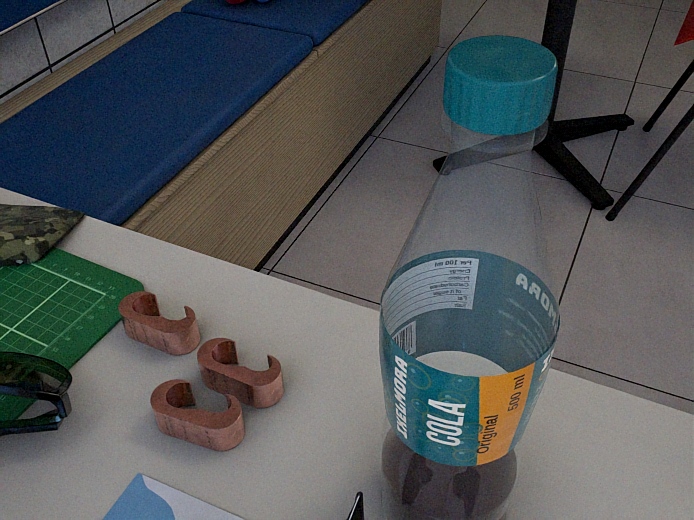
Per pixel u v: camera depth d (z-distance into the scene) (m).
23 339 0.438
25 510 0.356
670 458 0.373
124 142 1.157
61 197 1.048
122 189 1.061
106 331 0.443
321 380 0.414
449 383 0.248
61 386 0.379
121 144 1.153
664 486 0.361
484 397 0.251
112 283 0.475
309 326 0.446
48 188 1.066
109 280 0.477
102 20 1.560
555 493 0.359
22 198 0.552
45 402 0.406
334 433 0.387
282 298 0.466
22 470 0.373
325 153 1.692
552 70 0.197
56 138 1.169
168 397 0.388
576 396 0.404
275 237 1.565
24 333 0.442
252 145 1.363
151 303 0.447
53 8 1.429
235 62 1.362
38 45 1.420
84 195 1.051
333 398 0.405
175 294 0.469
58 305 0.460
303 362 0.425
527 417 0.278
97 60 1.497
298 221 1.717
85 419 0.397
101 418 0.397
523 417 0.272
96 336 0.439
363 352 0.430
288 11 1.537
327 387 0.411
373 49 1.793
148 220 1.125
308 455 0.377
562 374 0.416
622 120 1.983
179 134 1.173
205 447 0.381
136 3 1.644
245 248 1.450
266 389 0.391
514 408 0.261
